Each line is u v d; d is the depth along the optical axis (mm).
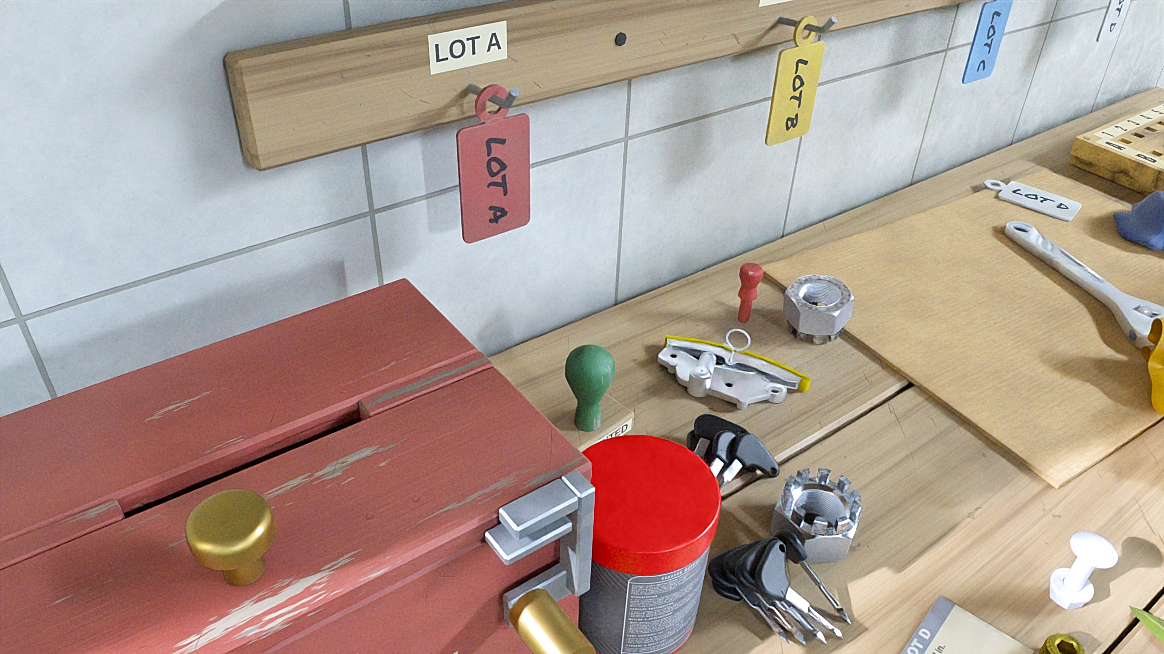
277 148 441
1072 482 545
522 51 500
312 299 529
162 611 277
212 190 456
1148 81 1162
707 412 593
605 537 381
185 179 444
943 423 589
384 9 462
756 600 460
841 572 485
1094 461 554
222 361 383
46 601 278
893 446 569
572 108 576
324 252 518
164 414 353
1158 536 508
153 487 325
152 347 480
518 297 636
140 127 417
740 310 673
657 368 630
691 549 384
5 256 408
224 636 270
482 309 620
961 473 550
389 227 537
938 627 453
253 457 347
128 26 391
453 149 536
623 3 526
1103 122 1047
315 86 436
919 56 789
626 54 548
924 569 487
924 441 574
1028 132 1008
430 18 467
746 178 726
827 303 672
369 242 533
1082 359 643
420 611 322
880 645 447
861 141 802
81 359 458
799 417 591
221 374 375
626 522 389
